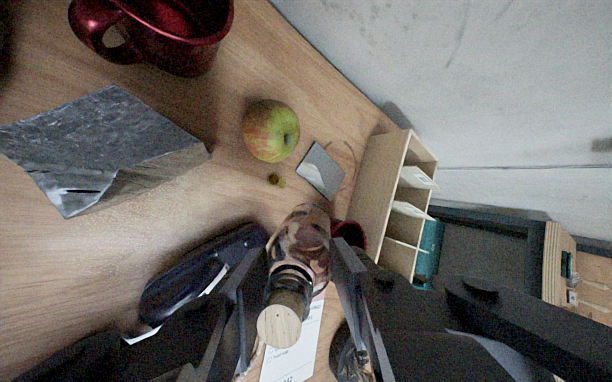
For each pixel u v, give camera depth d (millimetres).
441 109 384
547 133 395
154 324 163
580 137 393
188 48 154
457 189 898
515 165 543
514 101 332
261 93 252
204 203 220
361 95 368
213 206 226
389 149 339
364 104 375
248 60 241
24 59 157
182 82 203
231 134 233
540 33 240
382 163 340
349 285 55
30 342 168
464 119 398
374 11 245
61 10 165
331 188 328
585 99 313
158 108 193
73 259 172
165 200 200
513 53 262
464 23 238
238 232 215
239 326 53
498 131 414
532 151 462
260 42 248
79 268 174
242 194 245
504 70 284
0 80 153
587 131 375
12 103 155
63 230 168
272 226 273
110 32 177
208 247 198
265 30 251
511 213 1094
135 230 189
